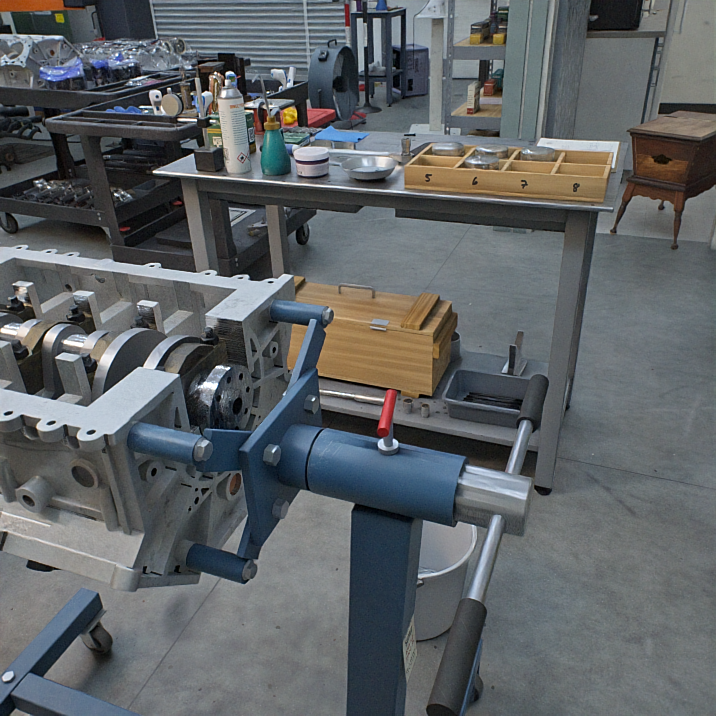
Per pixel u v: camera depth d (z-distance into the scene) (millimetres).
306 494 2019
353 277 3386
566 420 2295
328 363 2214
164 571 723
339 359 2190
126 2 4844
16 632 1642
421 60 7499
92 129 2656
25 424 647
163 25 9621
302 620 1637
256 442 694
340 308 2174
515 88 3487
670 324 2852
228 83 1730
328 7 8677
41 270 998
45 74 3384
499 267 3431
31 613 1687
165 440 617
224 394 755
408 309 2151
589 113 4414
